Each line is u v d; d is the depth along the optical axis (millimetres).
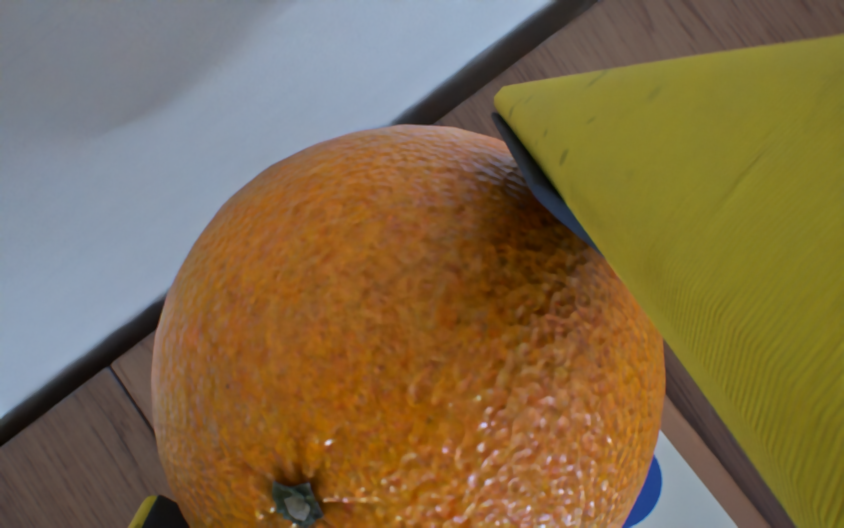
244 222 87
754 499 279
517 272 77
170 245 262
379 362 73
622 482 84
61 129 140
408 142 90
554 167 52
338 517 77
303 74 193
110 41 124
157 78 146
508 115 75
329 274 77
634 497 90
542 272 78
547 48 279
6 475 343
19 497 343
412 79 261
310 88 205
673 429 271
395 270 76
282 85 190
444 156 87
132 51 131
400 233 78
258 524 82
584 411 77
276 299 78
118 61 131
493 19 257
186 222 248
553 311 77
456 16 228
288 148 244
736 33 266
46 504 341
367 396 73
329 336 75
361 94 240
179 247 272
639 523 277
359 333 74
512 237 79
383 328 74
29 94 123
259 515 81
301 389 75
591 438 78
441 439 73
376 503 76
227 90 172
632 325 84
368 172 85
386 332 73
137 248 240
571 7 314
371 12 183
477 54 287
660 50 272
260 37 158
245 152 220
